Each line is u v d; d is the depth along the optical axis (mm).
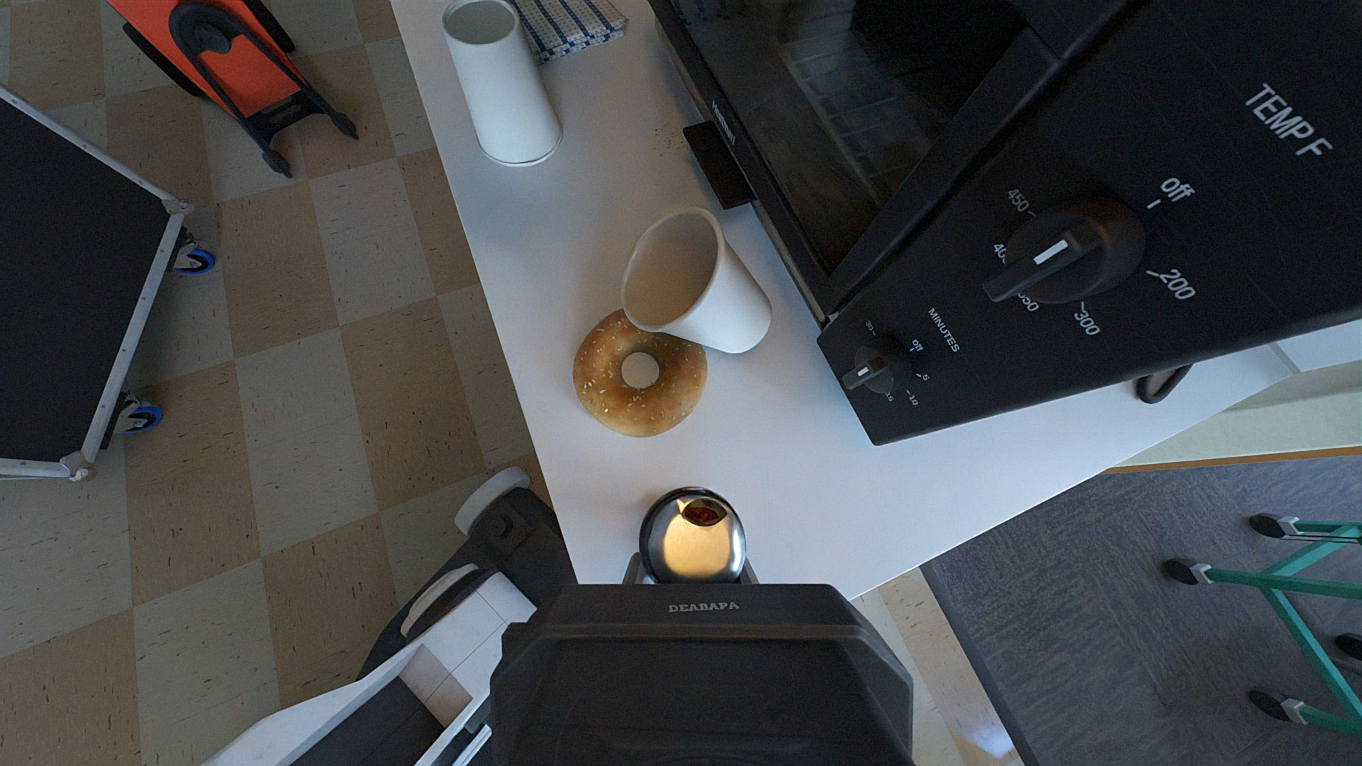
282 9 1635
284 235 1344
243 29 1035
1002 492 301
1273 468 1291
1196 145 102
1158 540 1206
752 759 69
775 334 329
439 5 416
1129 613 1143
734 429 304
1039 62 123
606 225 350
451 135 369
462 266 1345
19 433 867
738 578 163
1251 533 1227
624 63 406
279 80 1203
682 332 248
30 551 1045
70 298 947
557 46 400
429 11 413
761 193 297
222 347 1224
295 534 1089
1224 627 1145
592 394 289
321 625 1032
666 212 357
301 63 1559
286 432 1163
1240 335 106
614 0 432
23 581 1025
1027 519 1204
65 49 1518
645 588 131
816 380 319
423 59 394
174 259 1157
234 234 1335
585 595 127
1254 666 1120
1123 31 107
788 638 109
